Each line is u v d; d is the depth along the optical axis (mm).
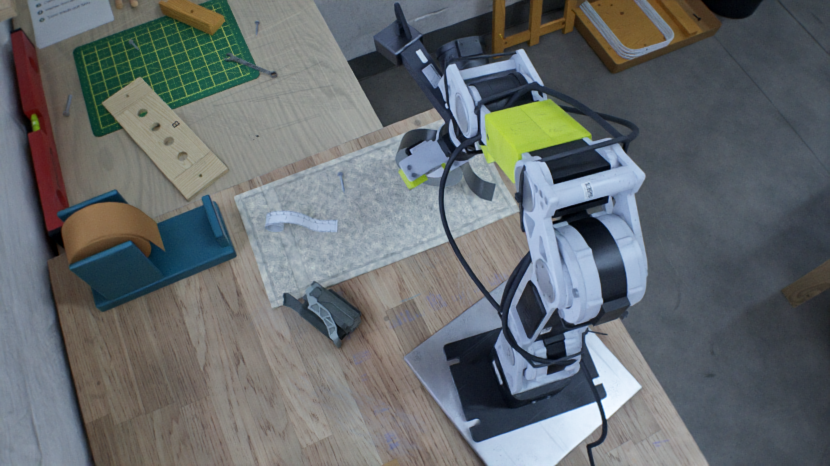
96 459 732
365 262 852
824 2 2362
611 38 2207
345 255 856
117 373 781
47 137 966
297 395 774
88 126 1012
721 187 1960
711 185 1963
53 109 1027
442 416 765
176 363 789
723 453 1591
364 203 893
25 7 1136
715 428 1621
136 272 772
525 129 518
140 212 775
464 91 581
